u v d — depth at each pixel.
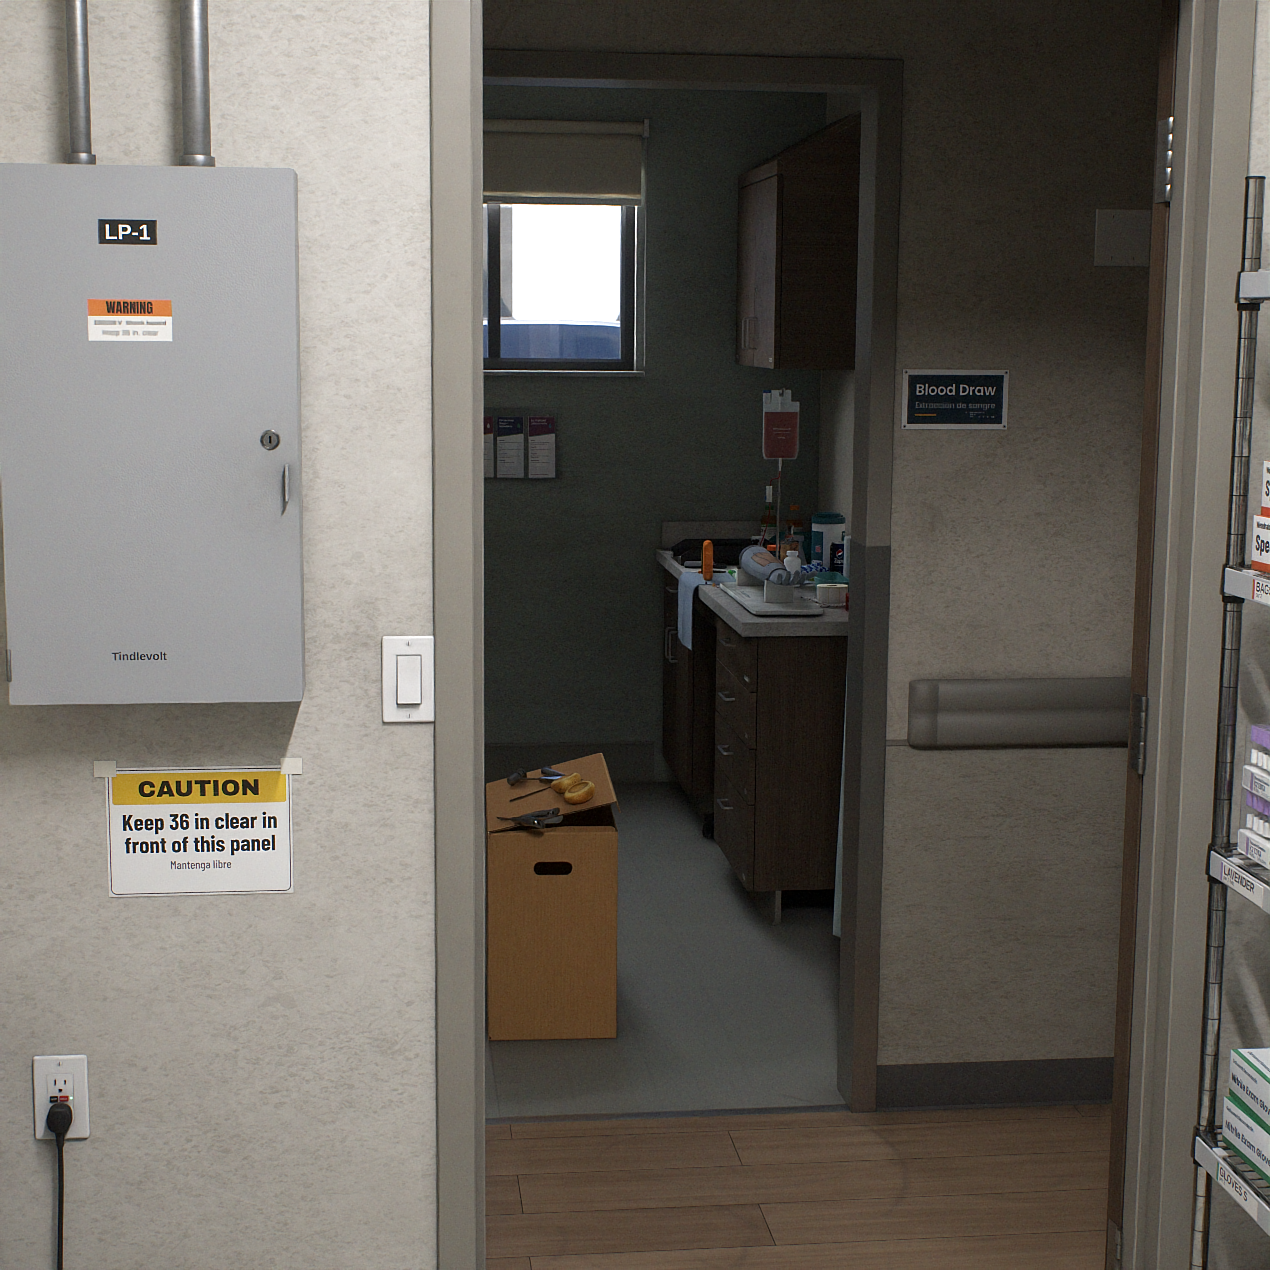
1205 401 2.756
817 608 5.716
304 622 2.667
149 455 2.515
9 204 2.451
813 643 5.628
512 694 7.407
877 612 4.209
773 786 5.675
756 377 7.342
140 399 2.504
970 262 4.137
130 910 2.696
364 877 2.727
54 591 2.525
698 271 7.260
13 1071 2.709
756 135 7.214
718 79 4.011
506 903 4.740
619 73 3.987
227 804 2.689
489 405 7.242
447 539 2.661
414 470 2.655
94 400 2.497
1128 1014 3.051
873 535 4.185
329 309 2.611
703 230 7.241
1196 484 2.773
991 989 4.375
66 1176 2.739
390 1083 2.774
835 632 5.610
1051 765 4.316
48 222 2.460
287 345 2.515
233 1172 2.766
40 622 2.529
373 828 2.718
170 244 2.481
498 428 7.246
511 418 7.249
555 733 7.447
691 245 7.244
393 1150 2.788
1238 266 2.734
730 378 7.331
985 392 4.178
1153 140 4.145
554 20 3.969
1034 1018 4.397
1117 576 4.273
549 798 4.887
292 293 2.507
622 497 7.348
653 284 7.248
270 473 2.536
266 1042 2.744
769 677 5.627
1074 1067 4.423
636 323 7.261
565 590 7.373
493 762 7.433
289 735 2.687
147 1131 2.743
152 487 2.521
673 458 7.349
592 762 5.135
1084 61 4.105
